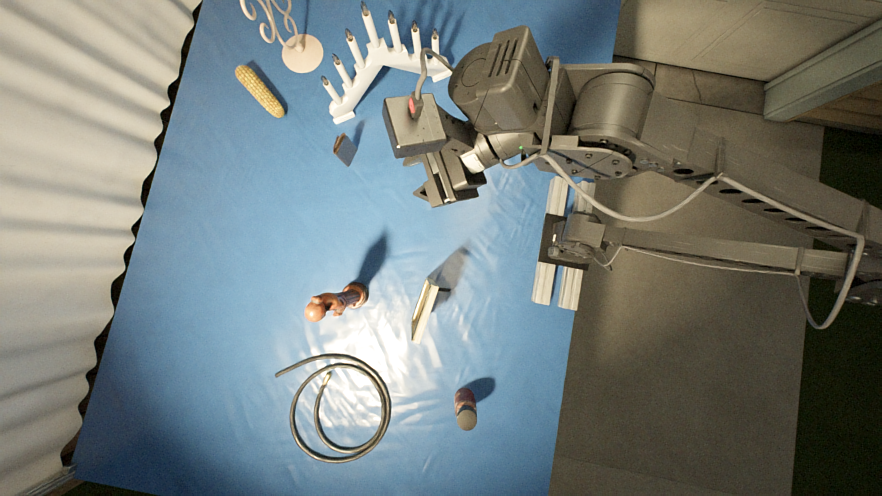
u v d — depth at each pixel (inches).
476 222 33.02
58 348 29.11
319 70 34.70
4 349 25.07
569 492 63.24
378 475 30.71
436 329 32.00
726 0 54.27
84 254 29.40
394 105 8.71
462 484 30.60
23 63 23.10
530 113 9.22
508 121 9.63
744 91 70.87
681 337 65.85
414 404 31.32
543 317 32.06
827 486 63.10
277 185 33.49
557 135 9.17
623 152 8.97
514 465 30.74
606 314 66.36
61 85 25.34
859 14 52.60
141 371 31.74
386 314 32.16
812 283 66.87
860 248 10.59
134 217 32.75
